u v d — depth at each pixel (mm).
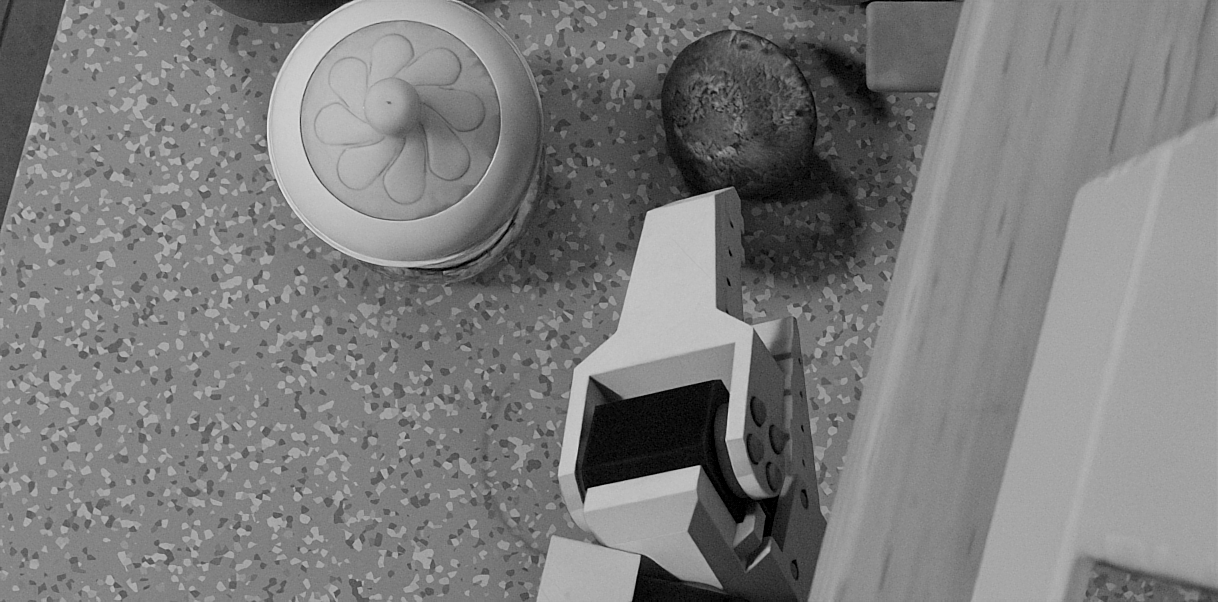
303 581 710
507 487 712
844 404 713
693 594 491
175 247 716
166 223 716
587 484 501
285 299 715
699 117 688
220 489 712
